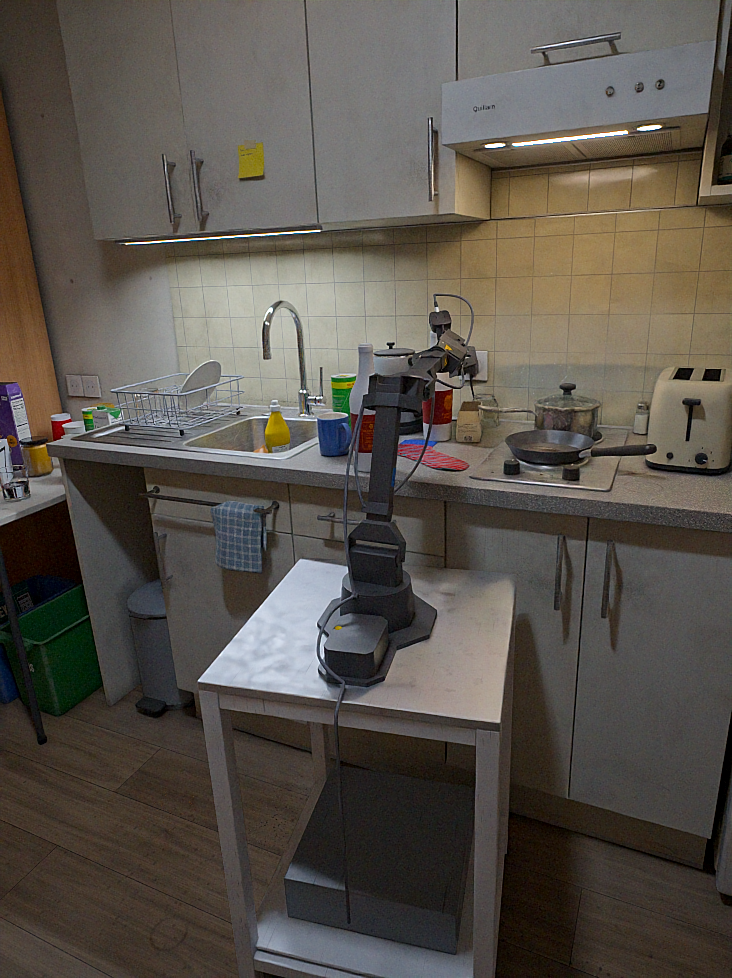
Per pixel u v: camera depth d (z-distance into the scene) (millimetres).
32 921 1449
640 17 1239
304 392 2026
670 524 1209
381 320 1962
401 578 1151
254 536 1602
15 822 1716
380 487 1132
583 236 1666
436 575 1349
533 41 1323
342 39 1475
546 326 1770
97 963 1354
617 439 1638
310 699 983
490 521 1392
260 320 2136
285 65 1546
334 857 1282
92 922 1441
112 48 1722
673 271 1607
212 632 1853
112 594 2119
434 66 1413
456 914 1161
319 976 1181
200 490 1708
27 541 2542
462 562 1450
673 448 1374
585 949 1342
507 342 1826
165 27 1643
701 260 1575
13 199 2352
